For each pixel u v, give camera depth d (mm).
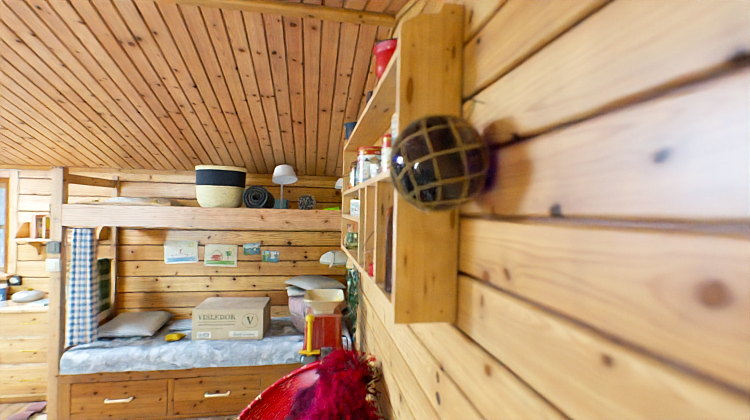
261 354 2653
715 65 332
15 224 3045
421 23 876
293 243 3448
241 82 2082
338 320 2296
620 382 422
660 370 375
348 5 1521
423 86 878
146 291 3235
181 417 2588
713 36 332
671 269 366
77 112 2320
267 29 1698
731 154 316
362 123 1633
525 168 622
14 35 1690
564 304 519
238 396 2654
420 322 880
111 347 2580
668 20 375
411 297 876
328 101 2278
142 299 3227
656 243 383
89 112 2324
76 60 1862
